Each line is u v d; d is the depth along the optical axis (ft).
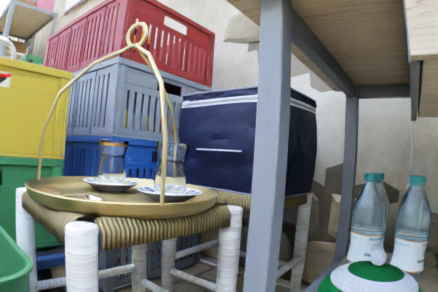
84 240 0.904
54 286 1.612
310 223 2.851
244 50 3.480
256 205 1.055
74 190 1.588
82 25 2.970
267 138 1.045
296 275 2.527
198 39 3.231
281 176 1.053
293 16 1.160
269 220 1.018
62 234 0.983
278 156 1.025
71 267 0.893
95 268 0.936
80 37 2.966
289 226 3.045
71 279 0.893
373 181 1.600
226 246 1.528
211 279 2.963
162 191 1.125
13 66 1.788
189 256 3.248
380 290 0.984
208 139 2.308
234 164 2.147
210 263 3.408
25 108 1.899
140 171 2.666
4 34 5.773
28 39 8.316
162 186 1.126
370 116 2.563
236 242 1.535
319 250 2.752
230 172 2.161
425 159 2.222
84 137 2.676
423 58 0.750
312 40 1.353
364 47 1.459
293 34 1.213
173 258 2.356
